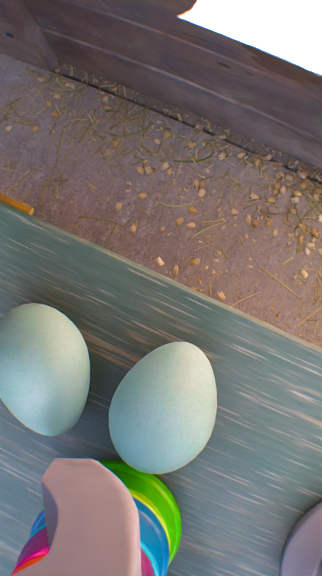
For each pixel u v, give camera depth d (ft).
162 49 2.350
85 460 0.552
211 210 3.014
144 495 1.058
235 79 2.337
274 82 2.190
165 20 2.048
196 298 1.187
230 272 2.989
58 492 0.445
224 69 2.284
